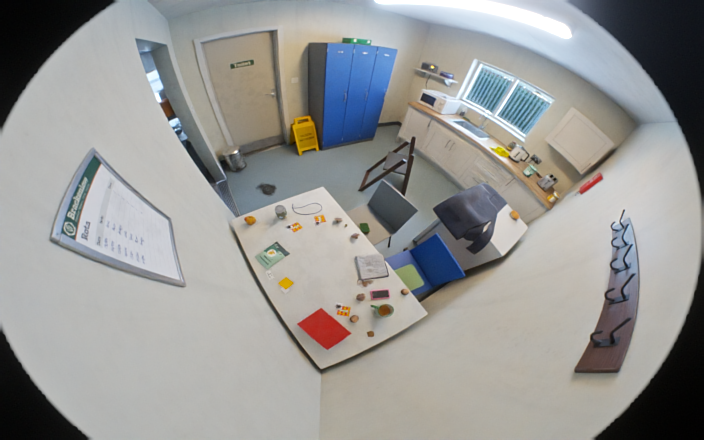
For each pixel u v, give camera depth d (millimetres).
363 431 235
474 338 501
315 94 1906
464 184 2343
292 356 692
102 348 72
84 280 102
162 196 436
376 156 2737
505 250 1121
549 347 212
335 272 1092
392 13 956
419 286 1358
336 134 2493
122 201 237
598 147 686
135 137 316
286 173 2429
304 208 1297
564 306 294
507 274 887
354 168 2557
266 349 529
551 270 528
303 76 1736
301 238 1184
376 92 1994
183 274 379
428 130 2306
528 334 319
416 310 1000
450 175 2539
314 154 2662
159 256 309
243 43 1021
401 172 1899
